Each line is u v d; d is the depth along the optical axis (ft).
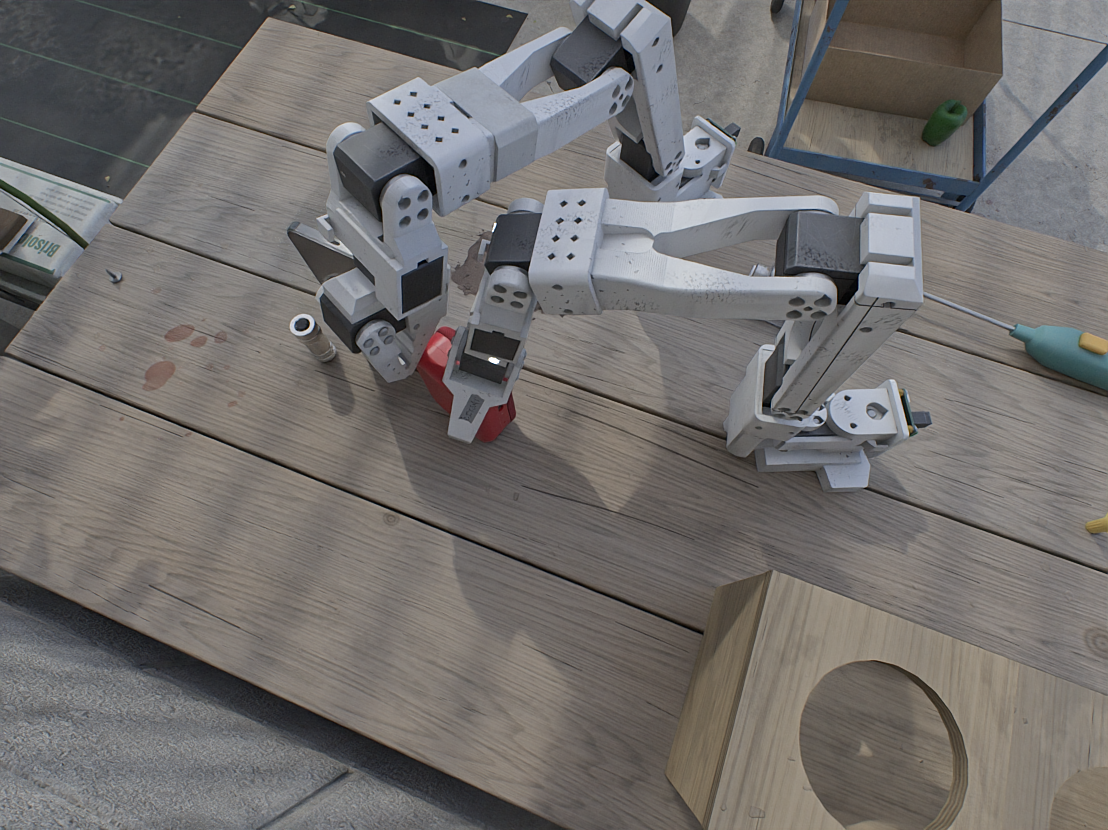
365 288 1.012
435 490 1.525
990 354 1.643
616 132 1.371
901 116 4.735
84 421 1.604
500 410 1.419
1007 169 5.355
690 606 1.418
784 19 6.068
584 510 1.502
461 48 5.962
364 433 1.582
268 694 1.742
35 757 0.932
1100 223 5.137
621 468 1.540
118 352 1.677
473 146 0.852
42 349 1.683
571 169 1.889
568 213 0.895
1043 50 5.871
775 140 4.670
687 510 1.499
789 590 1.036
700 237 0.896
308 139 1.946
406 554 1.469
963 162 4.564
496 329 0.994
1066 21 6.010
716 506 1.502
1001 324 1.608
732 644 1.131
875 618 1.018
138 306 1.729
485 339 1.038
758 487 1.518
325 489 1.530
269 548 1.478
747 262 1.758
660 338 1.672
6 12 6.227
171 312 1.721
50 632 1.502
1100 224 5.133
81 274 1.771
